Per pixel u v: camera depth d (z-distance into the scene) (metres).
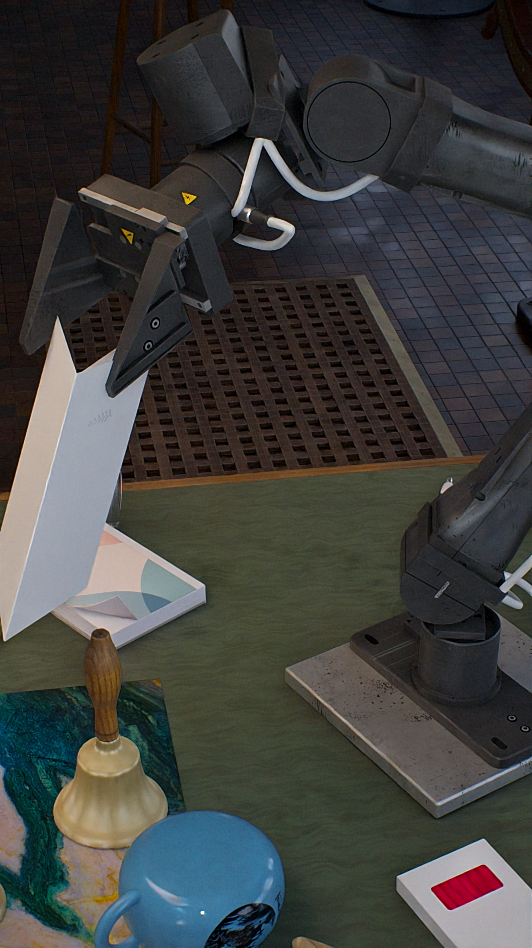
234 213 1.098
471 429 3.488
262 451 3.378
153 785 1.240
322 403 3.553
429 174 1.096
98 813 1.202
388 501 1.610
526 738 1.275
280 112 1.079
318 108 1.087
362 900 1.164
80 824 1.206
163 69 1.075
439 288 4.080
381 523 1.576
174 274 1.066
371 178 1.147
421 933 1.138
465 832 1.223
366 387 3.620
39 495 1.036
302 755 1.293
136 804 1.209
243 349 3.779
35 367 3.697
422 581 1.258
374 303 3.989
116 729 1.193
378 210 4.498
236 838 1.122
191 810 1.239
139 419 3.485
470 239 4.339
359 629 1.433
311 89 1.100
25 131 4.983
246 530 1.563
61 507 1.061
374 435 3.442
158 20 4.059
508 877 1.160
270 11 6.098
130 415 1.124
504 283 4.110
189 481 1.637
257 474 1.650
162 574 1.467
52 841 1.208
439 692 1.310
